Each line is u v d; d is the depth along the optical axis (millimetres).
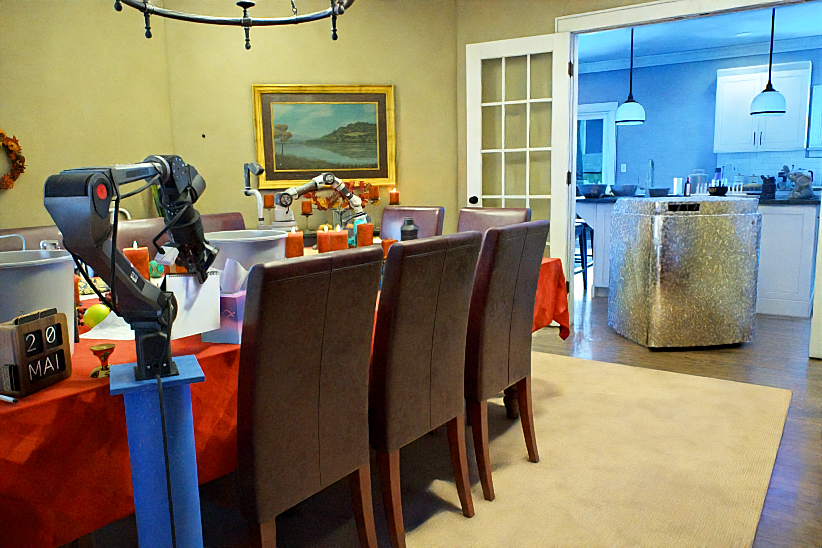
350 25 4853
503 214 3258
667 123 8859
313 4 4782
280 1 4737
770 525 2080
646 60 8857
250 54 4756
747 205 4027
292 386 1501
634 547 1969
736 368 3722
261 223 3275
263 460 1464
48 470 1192
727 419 2956
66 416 1214
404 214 3657
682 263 3981
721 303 4053
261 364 1404
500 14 4774
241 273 1587
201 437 1455
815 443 2688
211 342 1586
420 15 4935
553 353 4117
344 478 2464
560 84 4517
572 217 4731
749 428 2847
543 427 2914
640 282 4174
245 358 1412
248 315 1384
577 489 2338
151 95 4579
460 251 1927
